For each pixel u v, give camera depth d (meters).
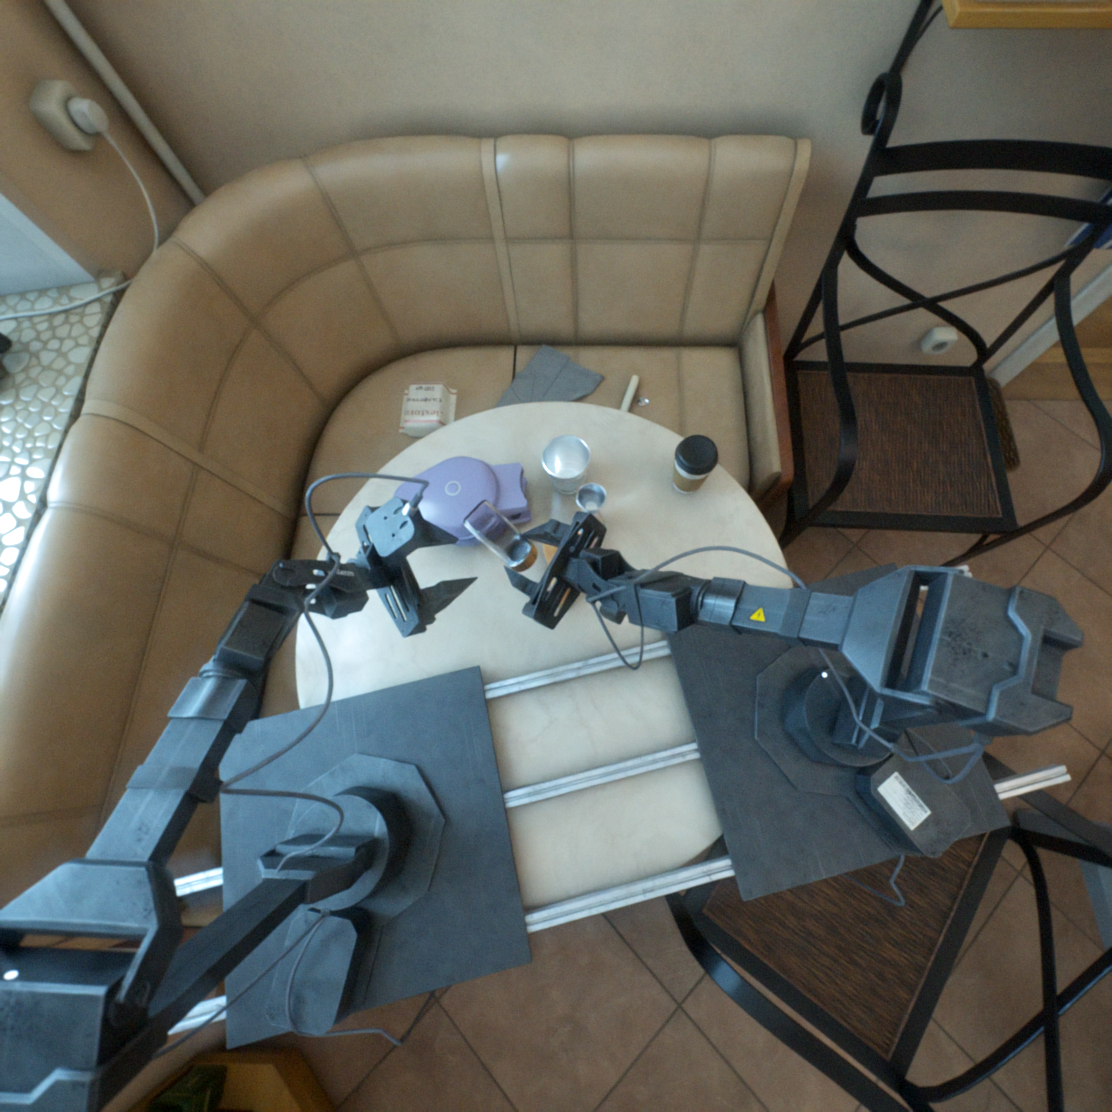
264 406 1.107
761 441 1.186
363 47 0.898
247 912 0.468
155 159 1.033
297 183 0.969
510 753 0.768
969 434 1.256
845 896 0.968
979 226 1.196
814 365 1.315
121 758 0.809
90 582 0.765
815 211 1.167
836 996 0.920
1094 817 1.405
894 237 1.225
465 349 1.338
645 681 0.798
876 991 0.920
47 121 0.817
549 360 1.314
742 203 1.031
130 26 0.876
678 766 0.761
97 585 0.774
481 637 0.821
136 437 0.842
